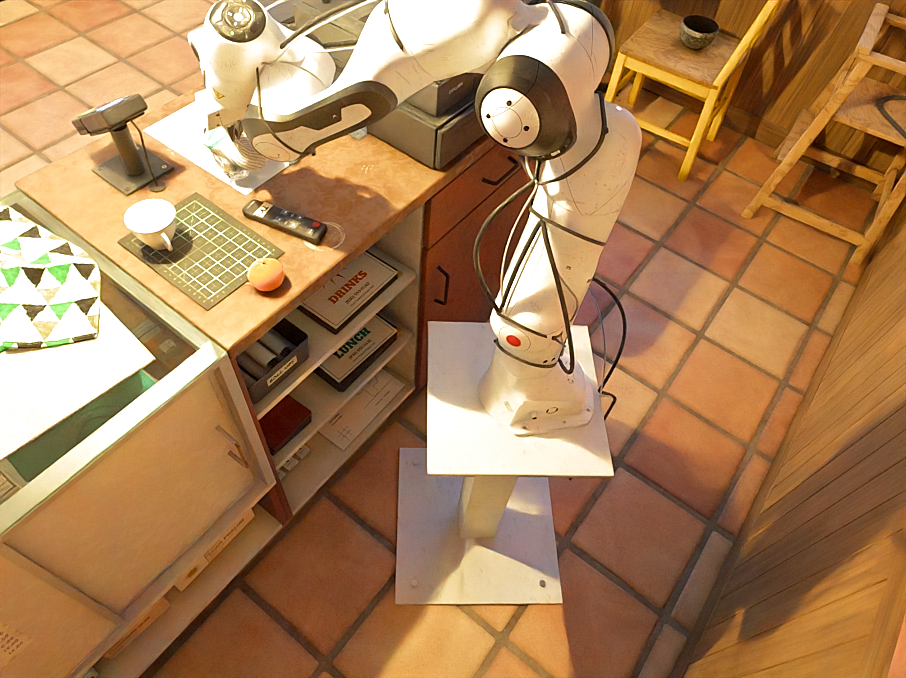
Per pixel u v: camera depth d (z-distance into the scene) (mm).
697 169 2852
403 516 1799
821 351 2286
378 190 1263
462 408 1200
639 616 1701
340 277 1491
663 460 1981
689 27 2596
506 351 1042
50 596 997
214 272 1103
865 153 2766
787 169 2478
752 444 2043
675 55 2544
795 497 1572
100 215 1166
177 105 1373
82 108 2775
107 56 3018
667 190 2756
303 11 1284
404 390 1930
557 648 1639
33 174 1216
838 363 2011
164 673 1540
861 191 2848
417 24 700
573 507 1867
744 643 1291
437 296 1646
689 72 2477
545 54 650
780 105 2857
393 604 1672
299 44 865
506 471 1131
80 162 1245
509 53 663
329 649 1599
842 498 1280
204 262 1115
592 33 695
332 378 1588
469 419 1187
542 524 1817
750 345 2278
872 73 2563
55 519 936
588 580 1746
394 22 718
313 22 809
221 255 1128
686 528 1855
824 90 2595
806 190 2825
